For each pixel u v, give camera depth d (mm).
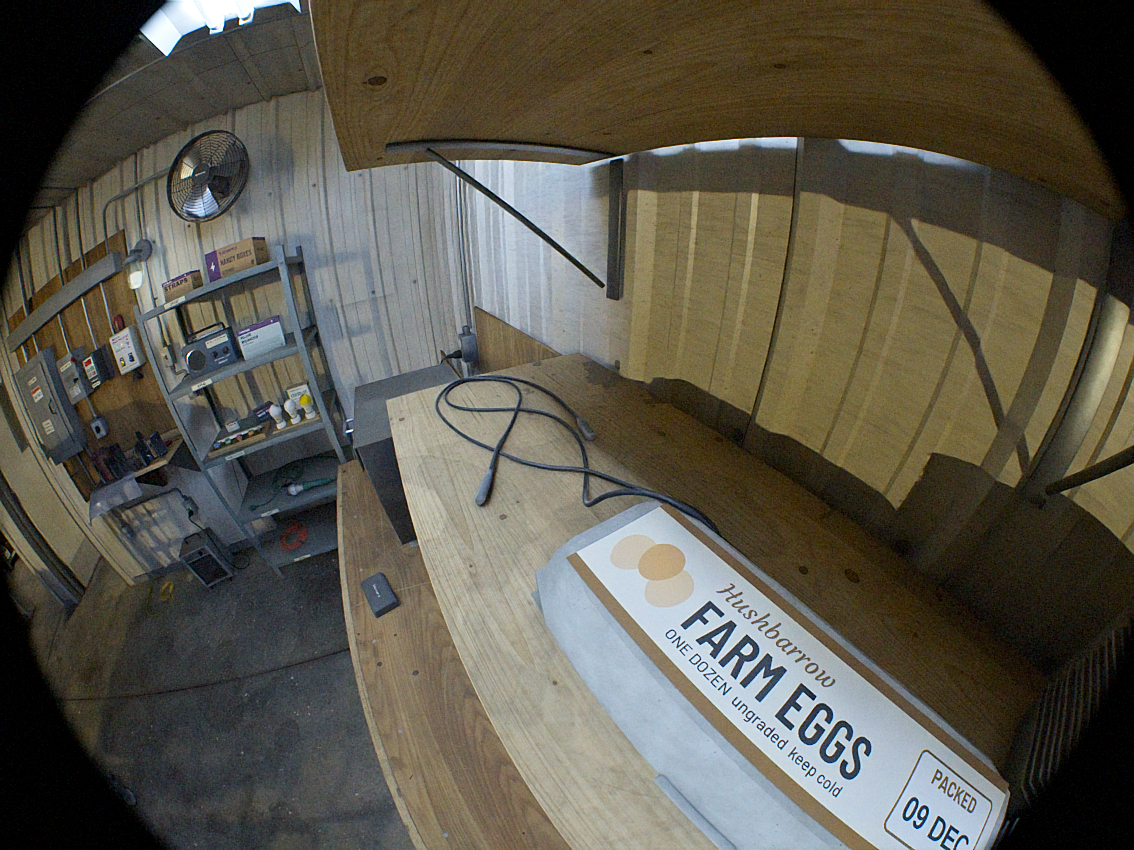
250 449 1060
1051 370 74
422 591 641
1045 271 65
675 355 416
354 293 1396
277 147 801
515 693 148
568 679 156
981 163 69
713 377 374
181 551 1022
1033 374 92
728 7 55
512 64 116
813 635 107
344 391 1589
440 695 455
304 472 1469
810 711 80
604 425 380
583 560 149
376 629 547
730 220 286
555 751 121
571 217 508
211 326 856
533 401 427
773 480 297
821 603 182
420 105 151
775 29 60
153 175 414
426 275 1547
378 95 120
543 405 418
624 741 125
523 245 677
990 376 127
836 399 255
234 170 640
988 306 114
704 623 120
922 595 164
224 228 837
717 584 135
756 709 86
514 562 226
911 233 148
